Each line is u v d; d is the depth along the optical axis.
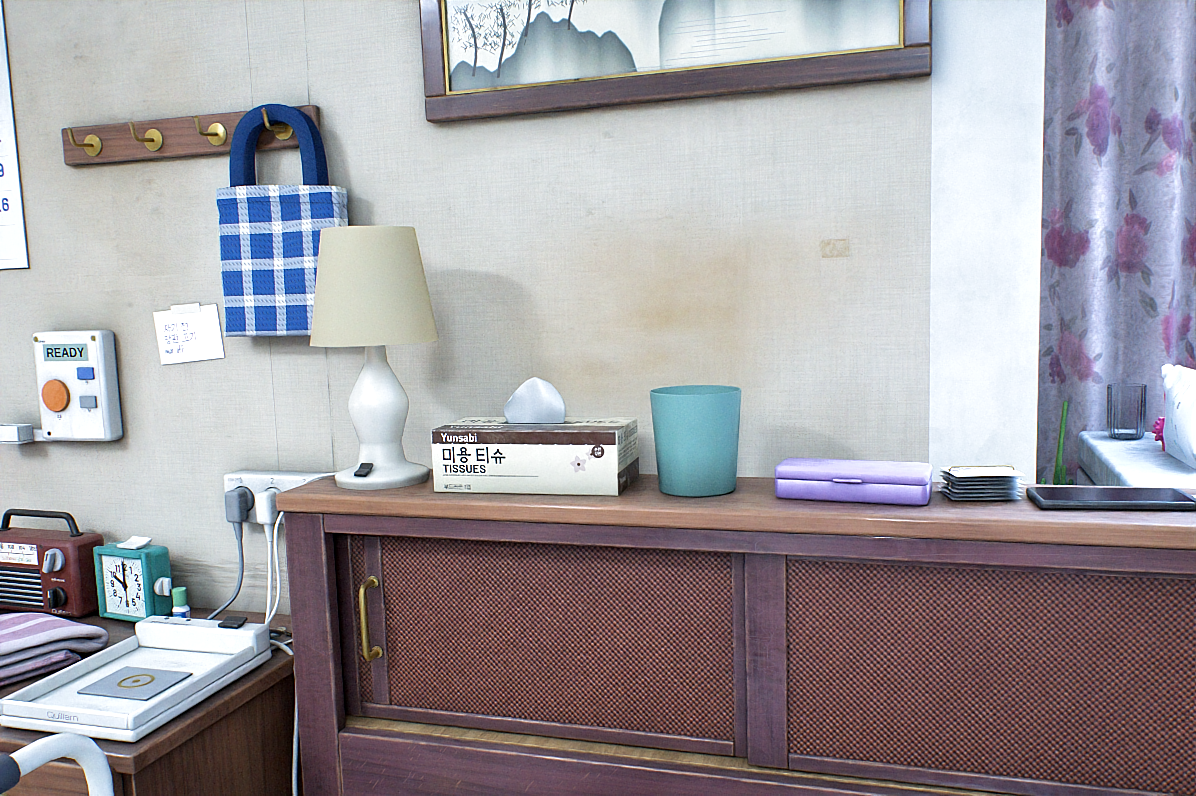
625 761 1.156
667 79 1.250
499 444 1.176
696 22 1.238
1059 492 1.052
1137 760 1.011
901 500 1.055
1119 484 1.604
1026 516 0.994
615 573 1.167
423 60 1.342
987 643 1.039
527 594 1.204
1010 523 0.984
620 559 1.163
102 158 1.519
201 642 1.317
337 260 1.202
